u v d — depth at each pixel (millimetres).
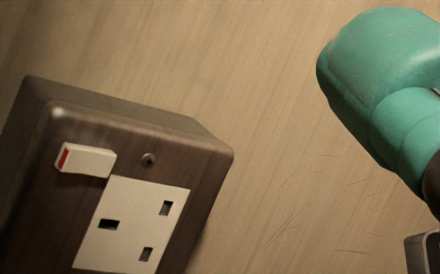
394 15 132
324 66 136
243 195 422
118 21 346
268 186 429
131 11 348
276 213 440
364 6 420
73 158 305
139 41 355
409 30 127
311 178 445
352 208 473
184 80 376
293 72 410
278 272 458
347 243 482
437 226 524
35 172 305
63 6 330
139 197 335
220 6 372
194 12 365
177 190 345
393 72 120
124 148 323
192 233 359
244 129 406
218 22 374
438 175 105
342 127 444
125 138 322
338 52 133
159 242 350
